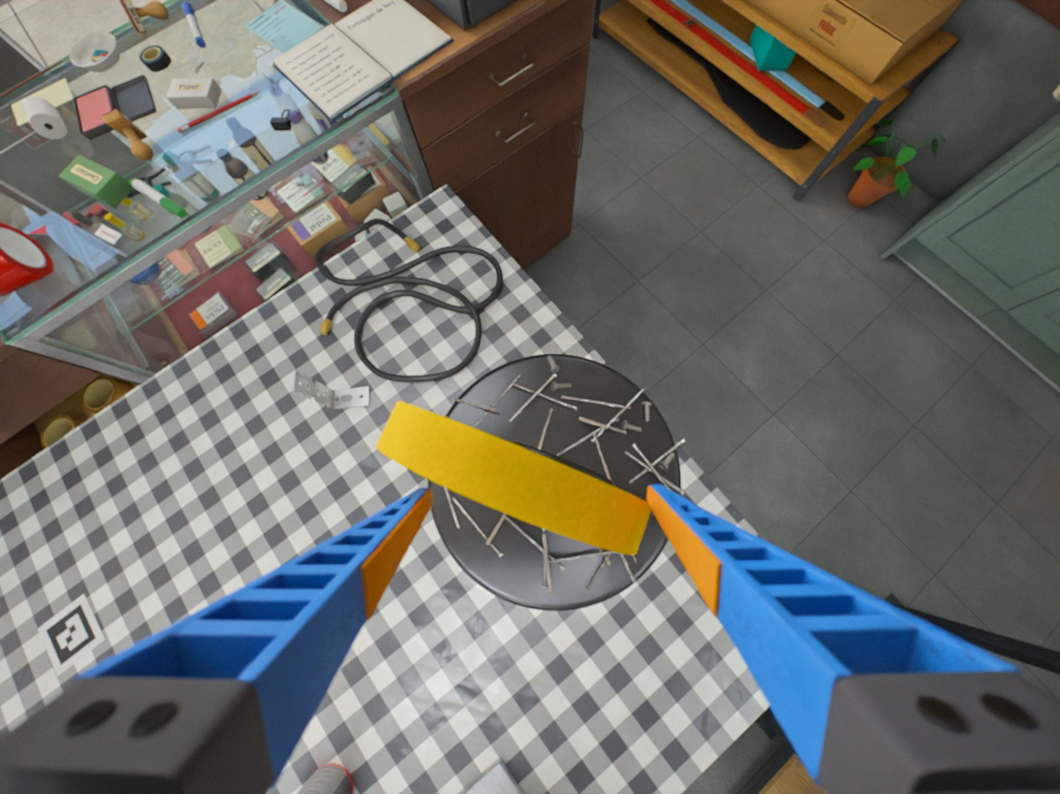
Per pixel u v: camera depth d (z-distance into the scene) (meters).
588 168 1.835
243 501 0.680
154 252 0.670
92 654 0.623
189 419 0.720
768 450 1.485
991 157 1.517
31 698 0.608
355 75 0.732
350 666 0.611
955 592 1.344
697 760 0.569
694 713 0.584
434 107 0.815
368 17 0.776
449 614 0.627
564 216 1.506
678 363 1.581
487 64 0.818
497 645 0.614
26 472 0.702
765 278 1.669
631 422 0.372
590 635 0.615
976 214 1.334
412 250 0.789
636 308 1.647
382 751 0.581
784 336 1.600
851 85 1.347
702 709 0.585
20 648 0.627
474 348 0.726
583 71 1.005
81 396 0.966
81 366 0.742
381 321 0.761
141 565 0.657
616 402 0.377
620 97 1.942
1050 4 1.166
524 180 1.187
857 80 1.334
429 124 0.838
